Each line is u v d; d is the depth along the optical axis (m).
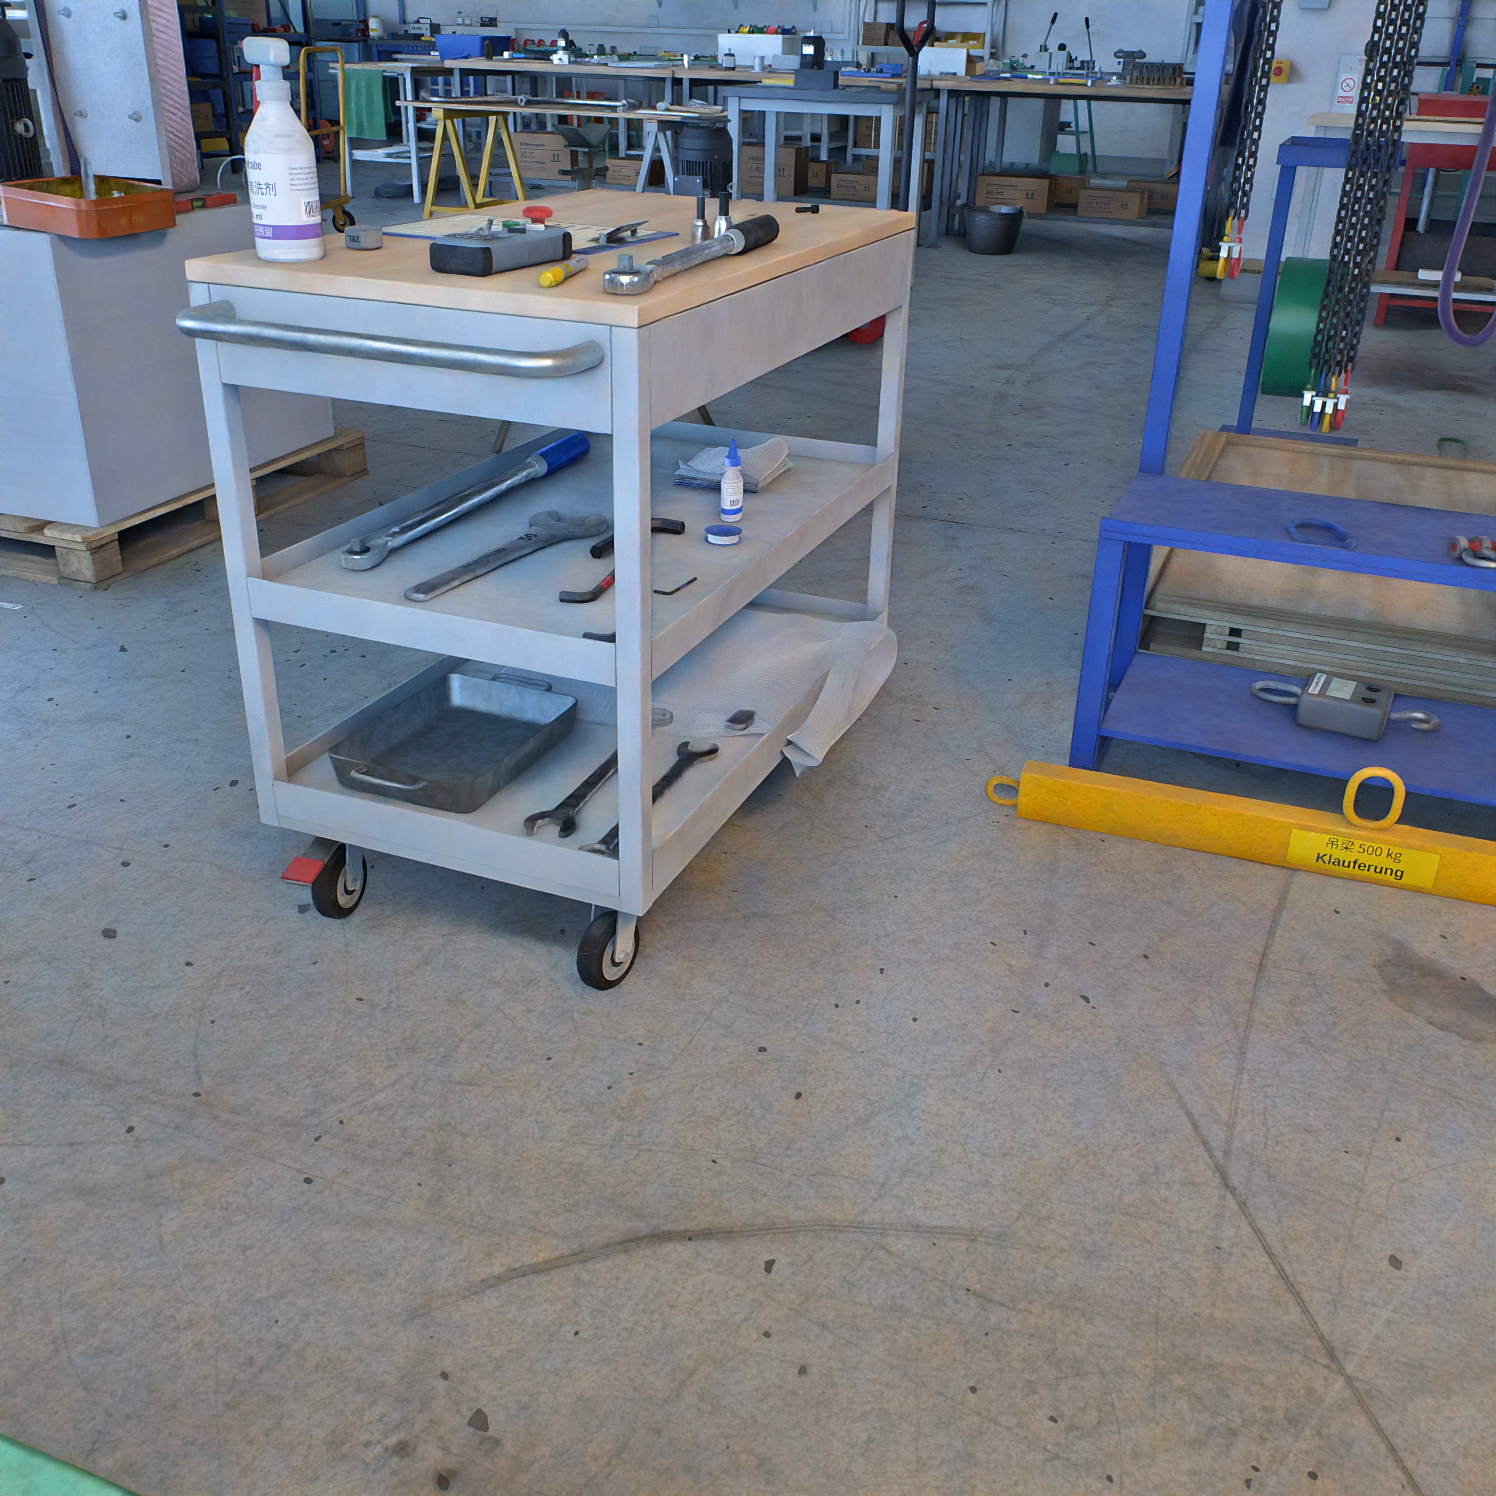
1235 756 2.301
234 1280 1.439
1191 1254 1.503
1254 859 2.218
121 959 1.917
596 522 2.073
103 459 3.089
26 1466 0.284
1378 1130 1.682
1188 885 2.155
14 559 3.231
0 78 2.948
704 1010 1.851
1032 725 2.638
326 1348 1.369
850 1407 1.326
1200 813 2.218
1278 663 2.758
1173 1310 1.436
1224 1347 1.398
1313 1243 1.521
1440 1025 1.865
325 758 2.025
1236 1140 1.660
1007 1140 1.650
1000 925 2.045
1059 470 4.177
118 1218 1.509
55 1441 1.274
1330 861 2.177
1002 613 3.140
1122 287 7.217
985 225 8.027
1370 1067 1.785
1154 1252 1.504
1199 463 3.712
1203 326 6.306
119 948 1.940
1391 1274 1.486
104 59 3.258
